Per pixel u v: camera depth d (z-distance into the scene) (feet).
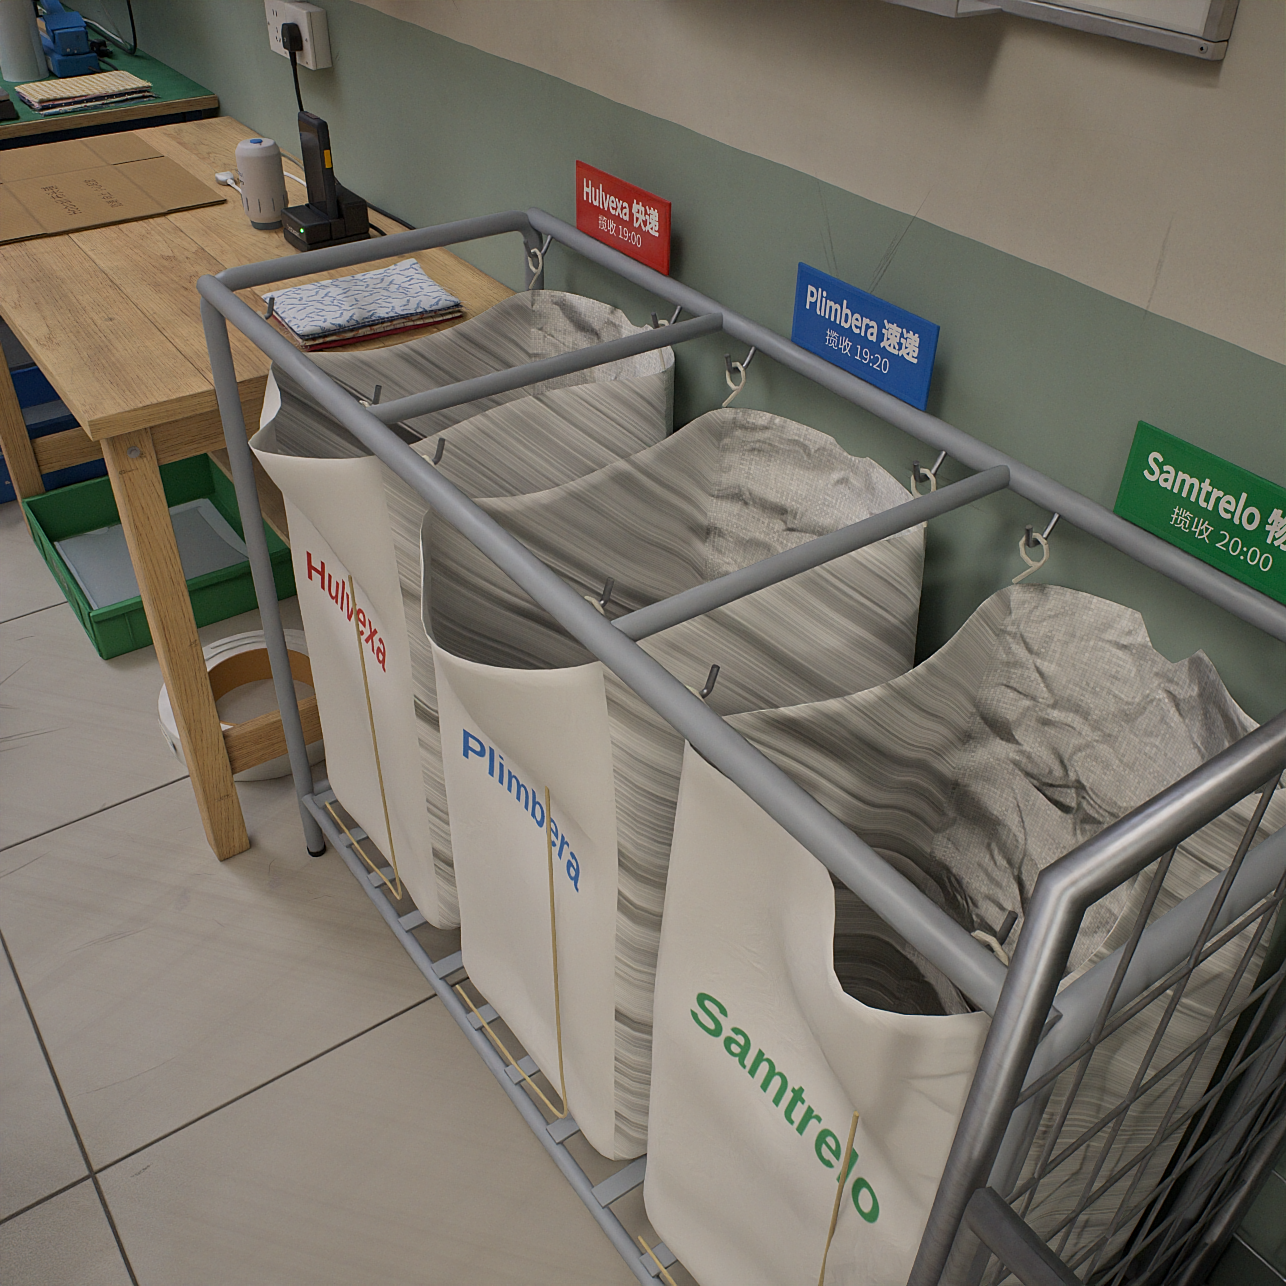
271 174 6.022
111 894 5.912
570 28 4.591
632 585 4.430
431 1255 4.567
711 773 2.824
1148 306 3.033
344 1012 5.413
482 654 4.260
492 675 3.200
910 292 3.662
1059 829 3.751
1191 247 2.887
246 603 7.709
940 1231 1.769
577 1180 4.373
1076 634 3.491
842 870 2.243
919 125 3.420
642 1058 4.020
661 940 3.381
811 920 2.626
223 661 7.009
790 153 3.873
